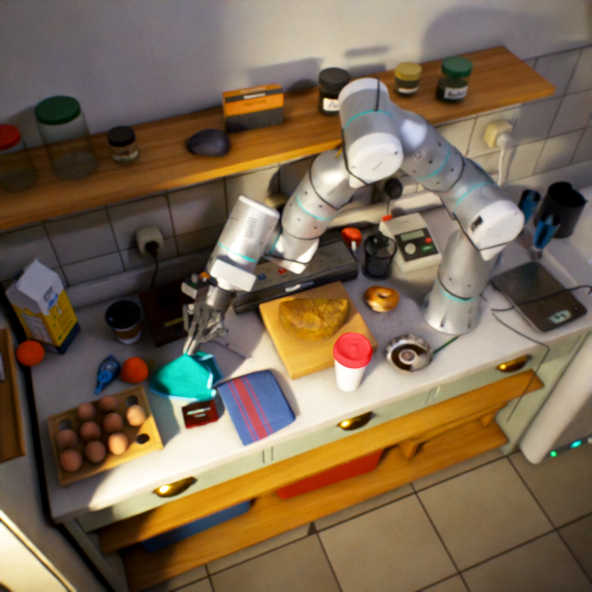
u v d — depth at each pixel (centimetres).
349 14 135.5
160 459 138.8
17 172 124.4
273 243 139.6
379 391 150.3
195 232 166.1
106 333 162.0
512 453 235.6
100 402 139.2
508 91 143.7
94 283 163.6
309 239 133.5
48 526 135.6
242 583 205.1
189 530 200.6
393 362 155.5
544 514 220.2
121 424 137.7
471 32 151.7
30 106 123.8
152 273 168.1
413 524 217.8
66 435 133.3
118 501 135.9
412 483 227.7
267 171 159.8
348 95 115.4
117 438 132.7
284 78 141.3
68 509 131.4
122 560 200.5
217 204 161.7
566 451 229.5
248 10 126.2
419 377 152.9
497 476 229.4
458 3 144.1
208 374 139.6
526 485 227.3
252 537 205.2
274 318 160.2
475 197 134.8
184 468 137.4
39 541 118.4
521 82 146.3
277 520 208.9
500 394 195.4
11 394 115.6
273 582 205.3
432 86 145.2
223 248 130.8
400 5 138.7
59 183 122.1
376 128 109.4
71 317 156.8
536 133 189.2
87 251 156.8
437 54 152.7
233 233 130.0
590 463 232.7
